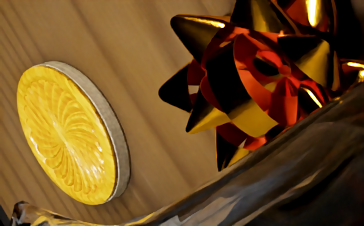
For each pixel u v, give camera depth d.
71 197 0.482
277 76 0.275
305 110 0.280
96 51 0.407
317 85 0.280
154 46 0.373
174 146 0.390
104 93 0.416
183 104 0.321
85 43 0.412
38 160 0.472
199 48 0.305
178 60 0.364
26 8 0.440
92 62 0.413
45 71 0.430
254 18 0.278
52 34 0.431
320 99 0.275
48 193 0.501
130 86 0.398
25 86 0.451
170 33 0.361
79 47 0.417
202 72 0.323
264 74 0.281
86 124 0.423
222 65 0.294
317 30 0.294
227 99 0.296
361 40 0.287
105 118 0.413
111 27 0.391
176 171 0.397
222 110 0.314
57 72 0.423
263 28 0.278
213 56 0.299
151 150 0.405
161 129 0.393
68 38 0.421
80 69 0.424
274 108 0.305
